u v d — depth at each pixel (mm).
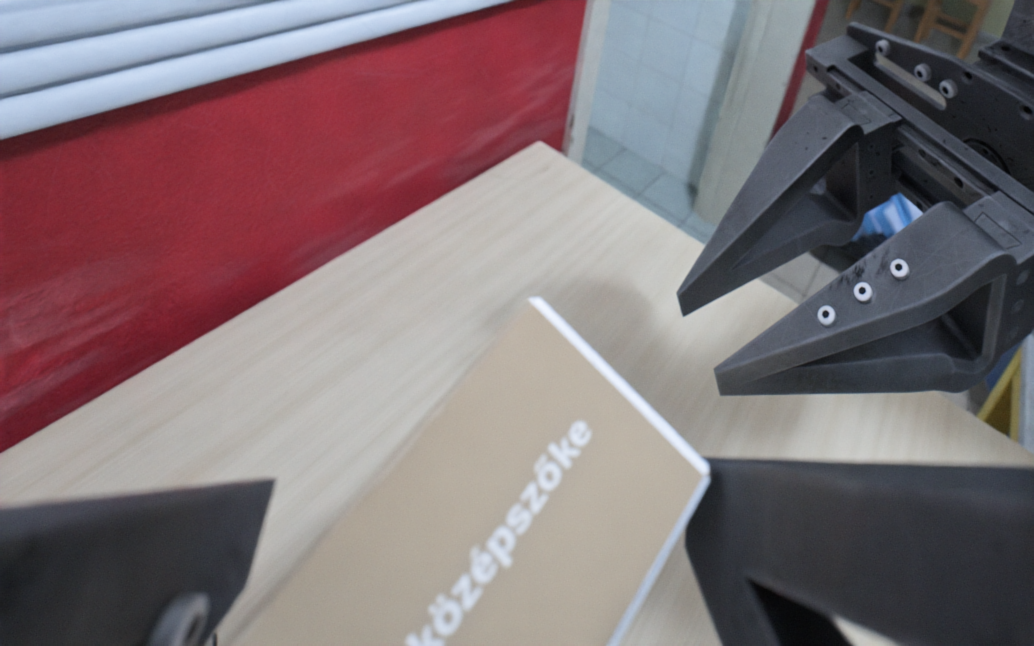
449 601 58
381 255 353
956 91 191
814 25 1404
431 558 59
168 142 260
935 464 55
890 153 197
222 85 271
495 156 478
